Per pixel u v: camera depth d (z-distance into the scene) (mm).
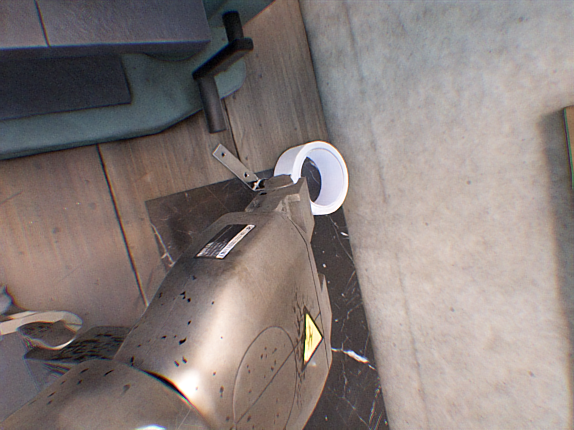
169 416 88
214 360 106
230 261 123
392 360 668
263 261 130
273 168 559
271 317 126
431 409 628
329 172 592
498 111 426
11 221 380
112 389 89
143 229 454
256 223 143
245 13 322
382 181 578
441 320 565
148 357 105
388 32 502
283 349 132
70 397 87
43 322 177
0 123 346
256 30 546
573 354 434
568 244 408
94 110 391
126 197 443
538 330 458
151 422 85
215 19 319
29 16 191
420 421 655
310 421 593
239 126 529
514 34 393
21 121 355
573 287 415
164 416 87
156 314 118
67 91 374
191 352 105
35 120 362
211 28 467
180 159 481
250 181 534
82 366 100
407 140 526
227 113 522
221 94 475
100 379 92
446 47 450
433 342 587
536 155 409
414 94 499
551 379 461
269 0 308
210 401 102
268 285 128
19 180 384
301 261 149
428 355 602
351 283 646
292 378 137
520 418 507
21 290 384
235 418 108
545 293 440
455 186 491
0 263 374
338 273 629
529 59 389
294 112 584
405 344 634
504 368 506
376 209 602
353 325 647
